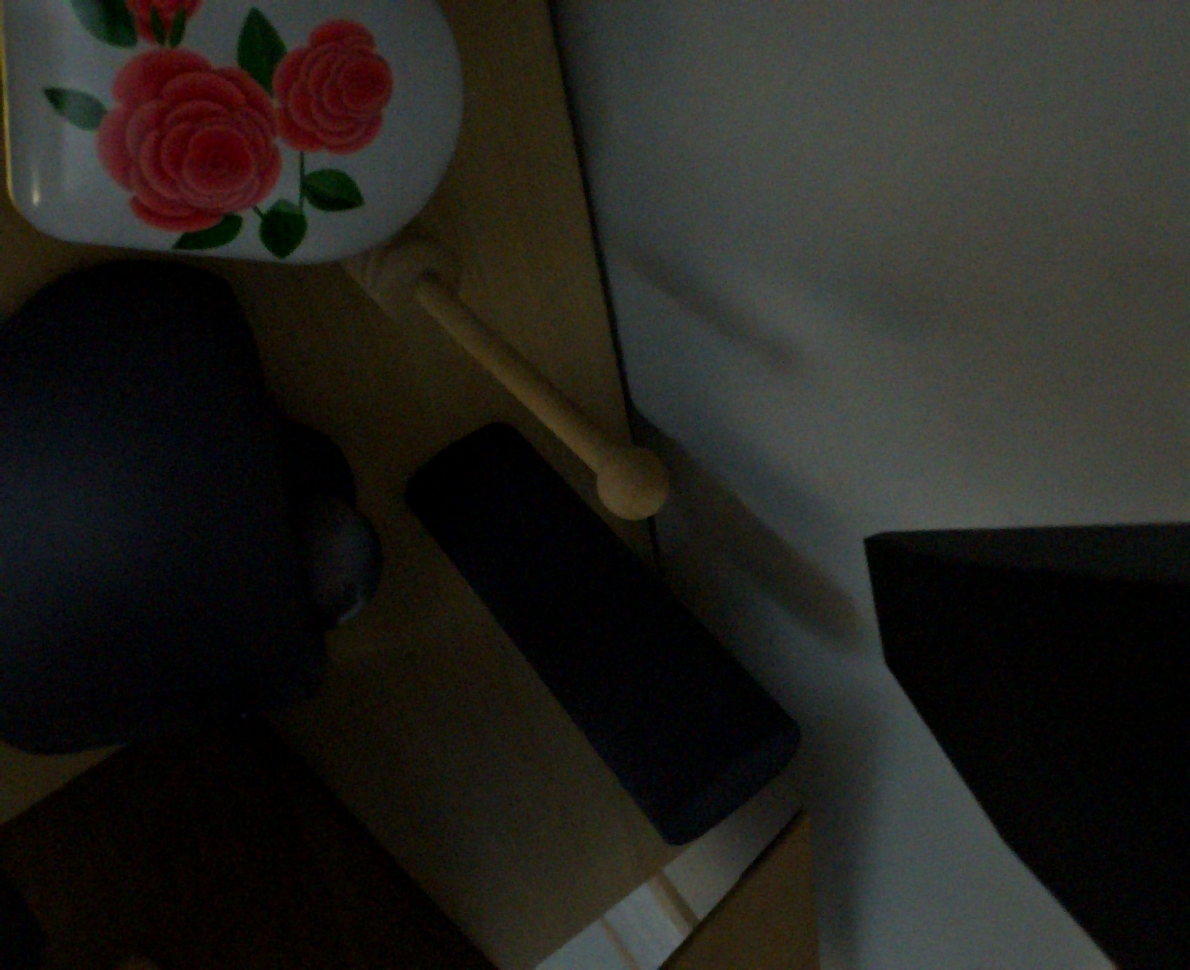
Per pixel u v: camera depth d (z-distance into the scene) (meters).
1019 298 0.157
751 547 0.304
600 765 0.449
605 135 0.246
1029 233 0.149
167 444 0.193
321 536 0.233
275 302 0.230
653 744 0.216
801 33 0.168
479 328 0.201
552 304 0.278
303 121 0.167
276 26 0.156
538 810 0.440
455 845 0.416
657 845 0.538
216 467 0.197
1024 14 0.131
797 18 0.167
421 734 0.358
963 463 0.192
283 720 0.312
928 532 0.061
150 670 0.212
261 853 0.251
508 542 0.259
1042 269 0.150
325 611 0.235
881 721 0.289
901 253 0.176
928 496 0.208
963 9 0.138
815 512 0.256
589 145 0.256
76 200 0.159
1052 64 0.131
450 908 0.445
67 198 0.158
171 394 0.194
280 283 0.228
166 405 0.193
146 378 0.192
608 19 0.217
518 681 0.374
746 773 0.215
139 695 0.218
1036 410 0.167
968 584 0.051
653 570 0.384
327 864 0.259
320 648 0.232
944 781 0.274
